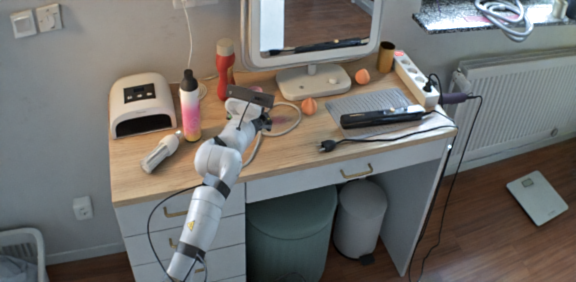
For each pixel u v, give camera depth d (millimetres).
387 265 2042
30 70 1391
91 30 1396
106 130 1631
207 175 1024
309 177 1415
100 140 1647
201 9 1489
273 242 1654
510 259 2071
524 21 1833
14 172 1587
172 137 1331
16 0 1242
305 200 1689
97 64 1472
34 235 1699
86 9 1350
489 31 1958
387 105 1568
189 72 1268
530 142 2611
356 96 1593
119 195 1225
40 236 1696
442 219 2195
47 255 1877
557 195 2352
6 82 1379
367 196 1948
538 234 2182
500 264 2050
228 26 1558
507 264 2050
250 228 1693
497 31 1975
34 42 1343
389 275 2004
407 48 1865
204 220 971
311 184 1437
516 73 2030
